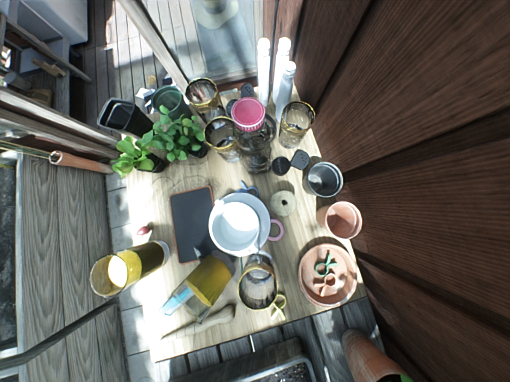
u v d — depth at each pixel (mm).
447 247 150
